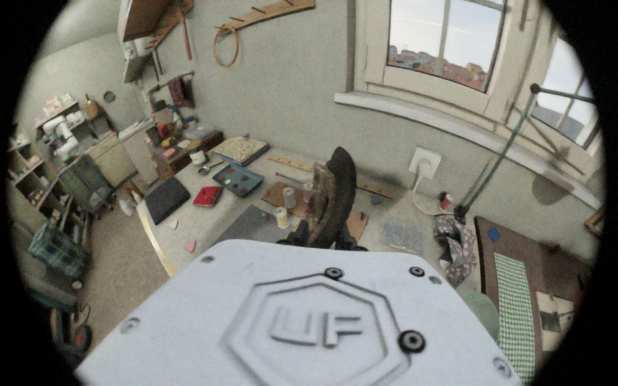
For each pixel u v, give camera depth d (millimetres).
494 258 268
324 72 427
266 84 554
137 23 412
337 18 297
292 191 438
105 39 854
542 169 172
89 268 706
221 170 608
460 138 322
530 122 183
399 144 447
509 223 314
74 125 917
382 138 468
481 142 275
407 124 397
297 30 366
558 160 153
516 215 286
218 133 870
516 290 177
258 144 704
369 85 447
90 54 772
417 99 390
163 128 909
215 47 497
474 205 386
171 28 528
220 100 742
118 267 870
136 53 717
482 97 253
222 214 464
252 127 746
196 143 612
